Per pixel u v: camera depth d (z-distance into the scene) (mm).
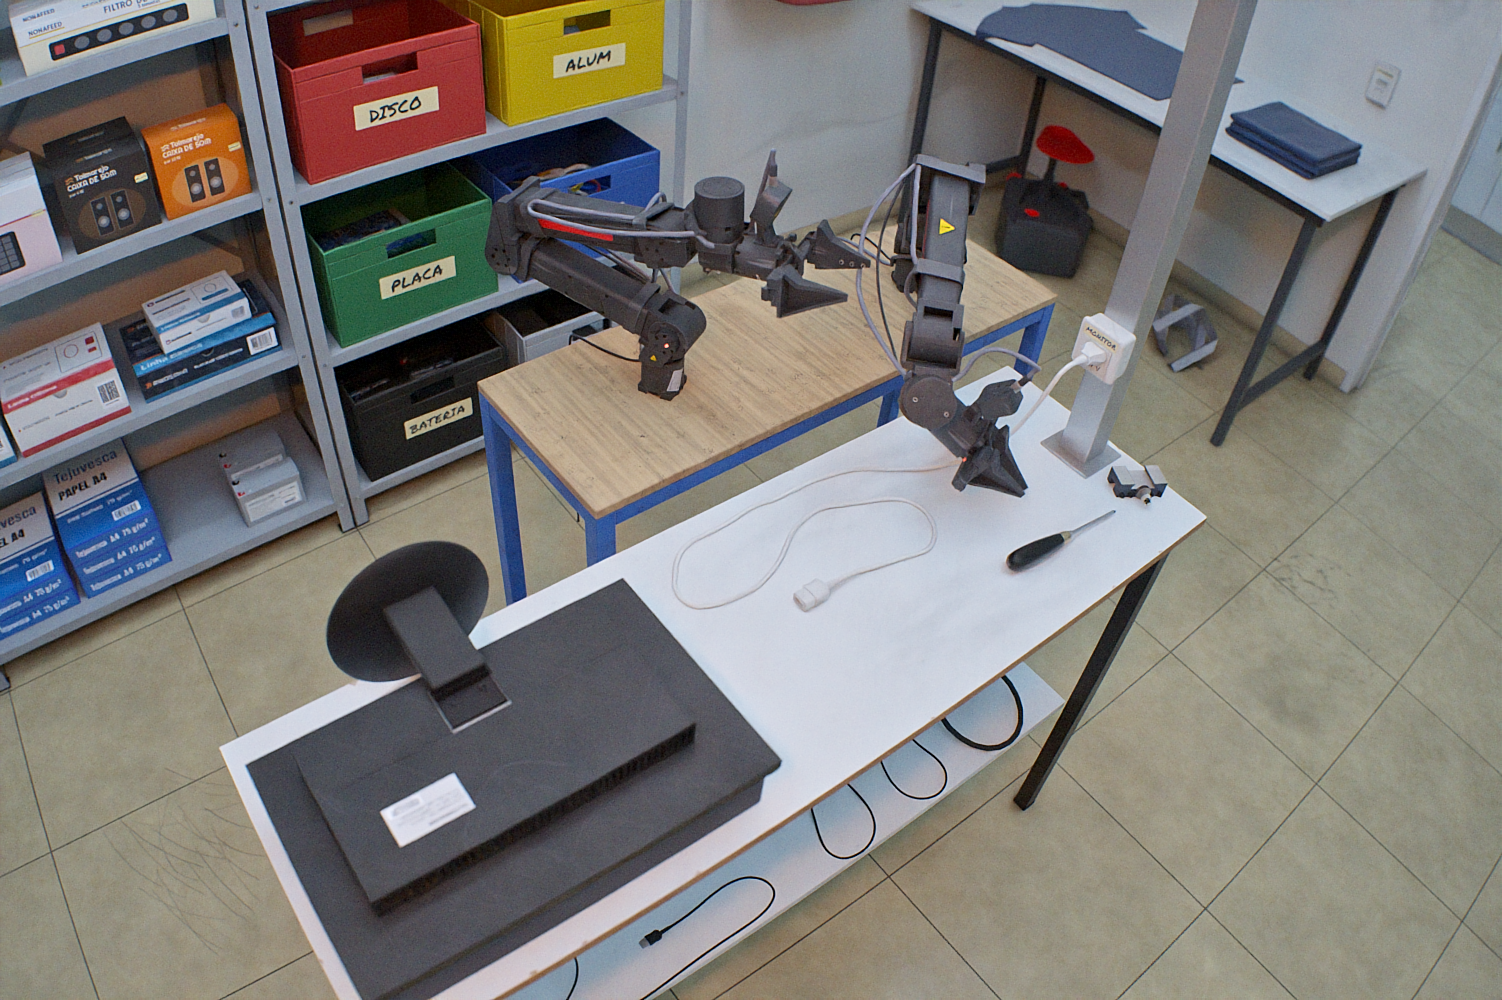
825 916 1775
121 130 1612
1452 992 1631
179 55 1825
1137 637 2254
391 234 1971
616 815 931
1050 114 3540
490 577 2292
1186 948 1729
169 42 1454
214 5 1474
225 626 2149
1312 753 2037
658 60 2088
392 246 2175
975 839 1891
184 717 1978
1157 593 2351
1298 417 2882
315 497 2298
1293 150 2242
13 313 1916
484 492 2477
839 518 1335
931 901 1800
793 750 1090
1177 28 2953
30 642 1961
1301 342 3062
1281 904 1787
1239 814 1932
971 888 1819
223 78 1897
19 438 1715
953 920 1774
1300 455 2754
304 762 909
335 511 2409
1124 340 1254
